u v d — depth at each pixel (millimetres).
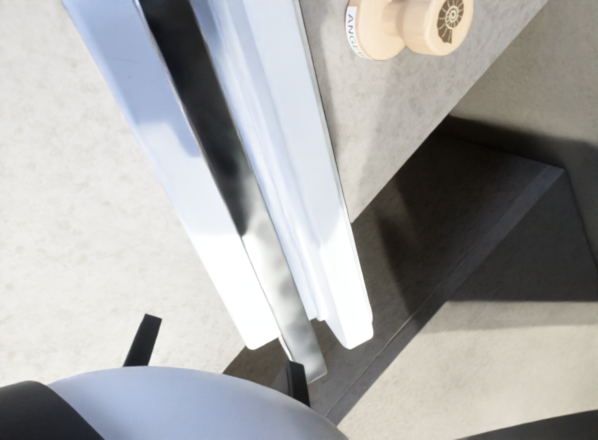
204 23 125
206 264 165
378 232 577
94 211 233
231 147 112
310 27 248
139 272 260
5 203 212
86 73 205
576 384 766
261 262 133
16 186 211
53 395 59
